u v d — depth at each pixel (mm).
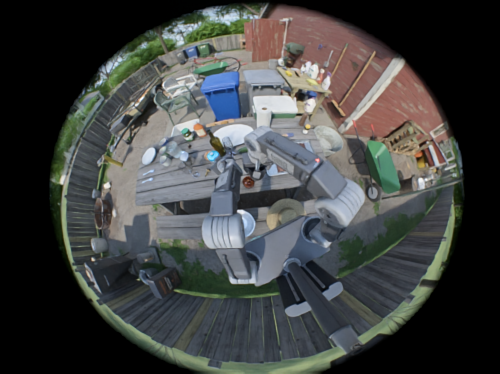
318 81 1092
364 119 1322
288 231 550
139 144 1862
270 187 876
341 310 623
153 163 933
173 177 896
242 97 2018
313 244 535
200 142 957
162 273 1128
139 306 545
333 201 196
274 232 550
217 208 271
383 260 1148
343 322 90
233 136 955
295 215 1044
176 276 1311
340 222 199
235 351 289
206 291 1317
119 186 1669
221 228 238
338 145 1605
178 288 1318
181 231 1115
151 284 838
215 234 234
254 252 532
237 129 967
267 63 2555
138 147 1844
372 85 654
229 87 1013
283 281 454
